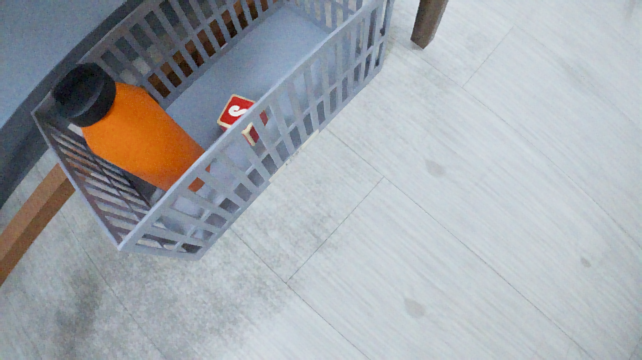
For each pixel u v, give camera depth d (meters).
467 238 0.403
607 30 0.503
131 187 0.407
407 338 0.369
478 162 0.432
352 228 0.410
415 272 0.392
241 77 0.474
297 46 0.488
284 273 0.396
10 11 0.283
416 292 0.385
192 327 0.377
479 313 0.374
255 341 0.372
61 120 0.446
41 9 0.317
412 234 0.406
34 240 0.410
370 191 0.424
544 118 0.449
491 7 0.513
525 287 0.381
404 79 0.471
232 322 0.379
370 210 0.417
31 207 0.391
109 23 0.413
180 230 0.410
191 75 0.460
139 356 0.365
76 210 0.424
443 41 0.491
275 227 0.413
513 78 0.470
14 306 0.379
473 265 0.392
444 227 0.408
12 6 0.281
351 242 0.405
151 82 0.443
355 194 0.423
